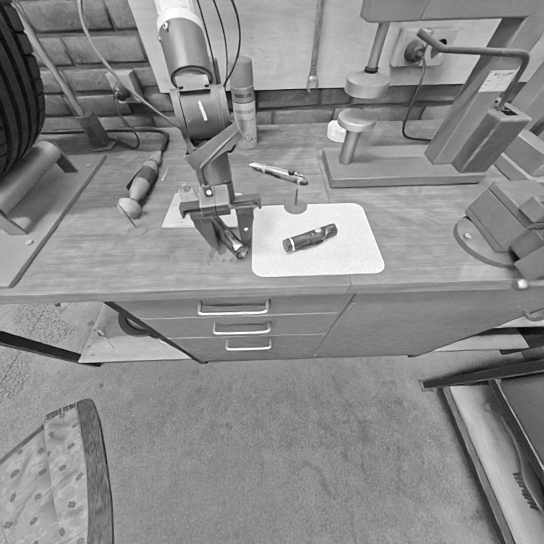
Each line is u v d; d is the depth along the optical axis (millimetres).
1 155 393
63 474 932
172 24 250
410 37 569
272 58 628
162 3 253
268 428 1026
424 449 974
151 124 778
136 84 667
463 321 666
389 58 635
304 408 1067
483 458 834
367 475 930
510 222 387
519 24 365
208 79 285
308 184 580
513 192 393
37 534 844
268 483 921
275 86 682
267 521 860
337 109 756
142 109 739
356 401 1080
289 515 868
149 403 1090
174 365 1187
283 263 433
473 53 376
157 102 723
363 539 830
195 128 289
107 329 1141
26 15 562
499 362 1168
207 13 554
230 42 598
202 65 268
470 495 891
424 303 540
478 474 822
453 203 529
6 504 891
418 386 1112
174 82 286
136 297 429
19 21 349
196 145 320
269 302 490
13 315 1365
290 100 729
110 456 978
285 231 481
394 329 716
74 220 518
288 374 1153
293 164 634
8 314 1370
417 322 662
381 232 480
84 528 844
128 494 909
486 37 604
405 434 1005
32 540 835
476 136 496
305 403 1079
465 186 565
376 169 561
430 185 569
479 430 881
